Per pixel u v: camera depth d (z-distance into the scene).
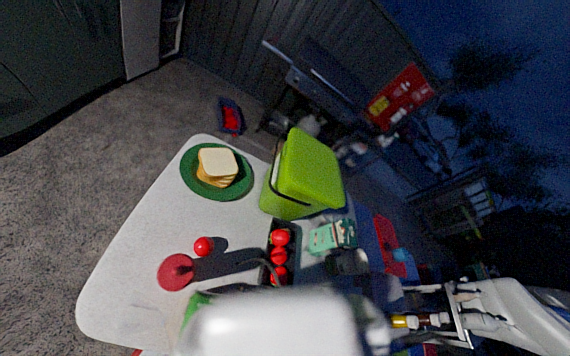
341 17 1.426
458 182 2.948
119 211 0.827
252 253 0.419
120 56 1.045
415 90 1.753
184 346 0.103
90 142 0.899
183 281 0.187
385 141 2.128
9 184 0.568
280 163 0.437
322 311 0.057
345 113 1.459
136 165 1.005
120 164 0.949
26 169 0.629
